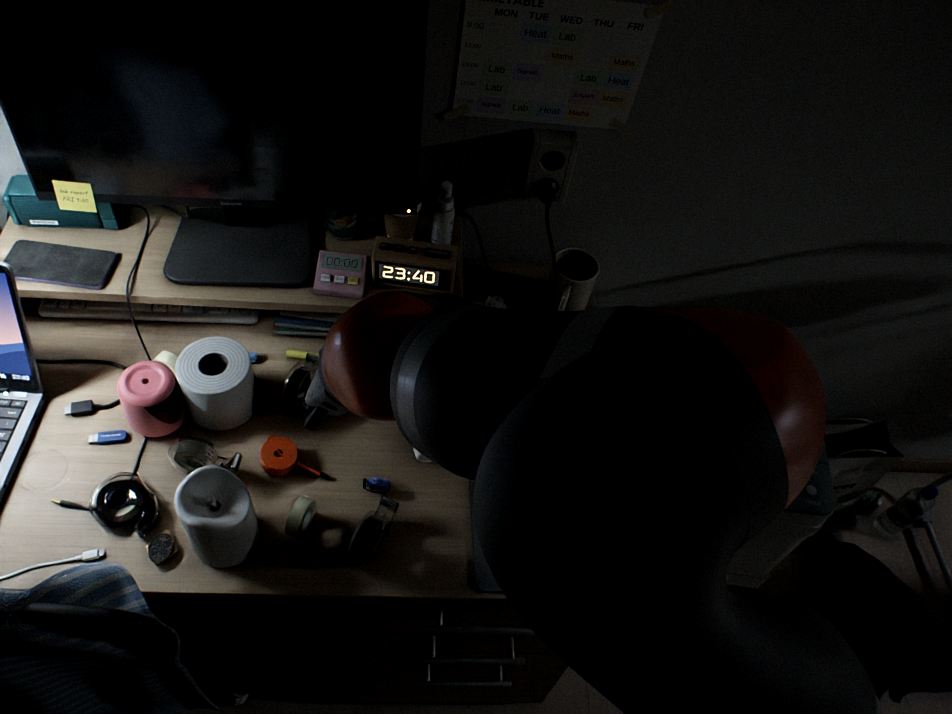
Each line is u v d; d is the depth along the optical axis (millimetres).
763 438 385
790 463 397
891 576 1863
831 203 1336
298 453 1140
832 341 1651
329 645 1692
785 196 1322
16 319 1064
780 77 1137
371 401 712
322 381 851
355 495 1109
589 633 378
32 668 928
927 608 1881
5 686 945
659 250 1422
